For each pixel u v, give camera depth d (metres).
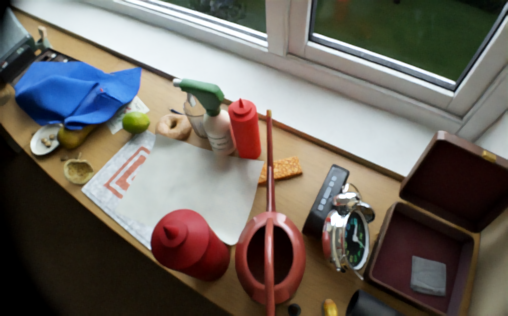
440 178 0.481
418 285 0.457
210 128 0.535
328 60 0.680
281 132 0.664
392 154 0.610
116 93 0.685
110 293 1.063
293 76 0.756
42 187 1.340
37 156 0.600
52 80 0.647
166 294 1.082
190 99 0.508
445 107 0.612
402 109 0.658
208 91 0.465
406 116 0.668
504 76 0.470
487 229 0.509
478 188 0.453
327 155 0.627
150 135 0.645
